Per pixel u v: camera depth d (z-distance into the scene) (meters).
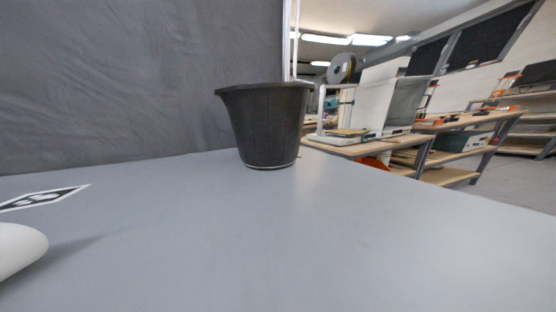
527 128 2.888
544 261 0.219
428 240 0.229
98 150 0.629
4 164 0.578
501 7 3.053
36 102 0.557
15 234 0.214
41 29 0.529
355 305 0.159
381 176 0.417
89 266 0.221
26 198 0.417
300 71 5.466
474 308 0.168
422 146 1.281
